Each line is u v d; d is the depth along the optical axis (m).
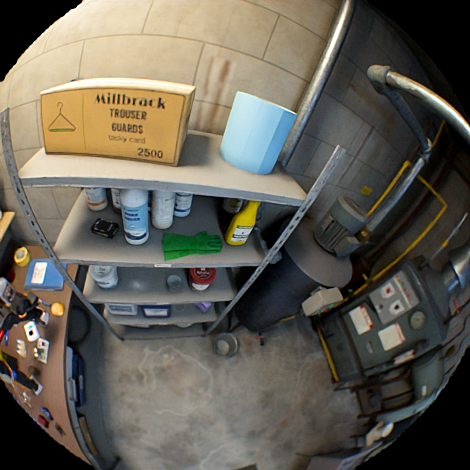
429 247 1.273
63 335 0.616
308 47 0.463
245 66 0.521
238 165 0.516
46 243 0.407
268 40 0.445
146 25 0.332
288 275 0.914
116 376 1.141
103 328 1.391
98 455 0.379
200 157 0.504
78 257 0.502
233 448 0.910
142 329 1.443
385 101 0.637
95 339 1.155
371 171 1.030
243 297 1.414
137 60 0.427
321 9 0.302
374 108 0.677
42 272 0.753
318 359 1.722
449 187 0.977
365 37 0.366
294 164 0.902
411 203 1.503
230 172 0.487
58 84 0.367
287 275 0.919
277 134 0.448
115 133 0.341
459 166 0.769
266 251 0.913
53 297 0.712
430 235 1.268
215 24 0.382
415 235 1.466
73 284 0.590
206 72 0.520
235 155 0.503
